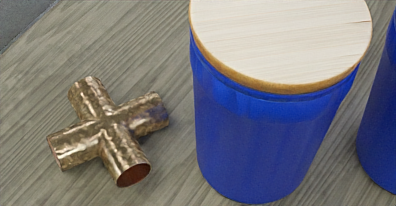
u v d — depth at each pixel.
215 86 0.291
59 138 0.379
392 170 0.362
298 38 0.279
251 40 0.279
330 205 0.383
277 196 0.372
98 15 0.464
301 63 0.272
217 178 0.367
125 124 0.387
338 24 0.284
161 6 0.469
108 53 0.445
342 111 0.419
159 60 0.442
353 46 0.277
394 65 0.309
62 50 0.447
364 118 0.374
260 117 0.291
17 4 1.570
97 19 0.462
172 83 0.431
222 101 0.295
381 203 0.383
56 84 0.431
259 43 0.278
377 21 0.462
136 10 0.467
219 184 0.371
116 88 0.429
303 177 0.376
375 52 0.446
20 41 0.452
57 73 0.436
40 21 0.462
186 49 0.447
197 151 0.379
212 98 0.300
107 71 0.437
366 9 0.290
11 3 1.572
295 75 0.269
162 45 0.449
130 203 0.384
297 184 0.375
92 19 0.462
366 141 0.373
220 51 0.275
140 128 0.391
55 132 0.385
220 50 0.276
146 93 0.402
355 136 0.409
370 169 0.381
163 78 0.433
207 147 0.349
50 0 1.576
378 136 0.355
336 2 0.291
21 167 0.397
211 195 0.387
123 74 0.435
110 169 0.377
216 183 0.373
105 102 0.394
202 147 0.358
